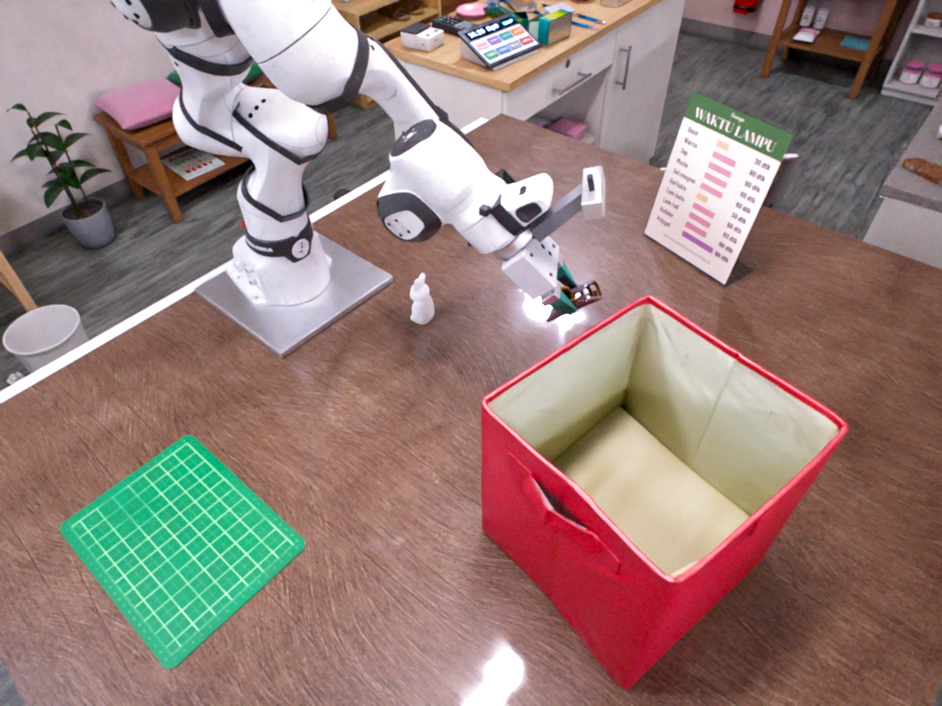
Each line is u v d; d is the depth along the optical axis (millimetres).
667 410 872
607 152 1621
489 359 1129
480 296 1249
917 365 1083
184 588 852
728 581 741
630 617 639
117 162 3163
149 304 2678
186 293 1293
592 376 834
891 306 1187
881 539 867
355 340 1175
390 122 3760
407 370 1118
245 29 697
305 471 978
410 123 884
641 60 2651
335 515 923
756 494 808
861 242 1325
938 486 920
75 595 853
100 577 867
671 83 3991
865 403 1030
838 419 663
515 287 1264
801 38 3780
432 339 1170
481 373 1107
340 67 734
